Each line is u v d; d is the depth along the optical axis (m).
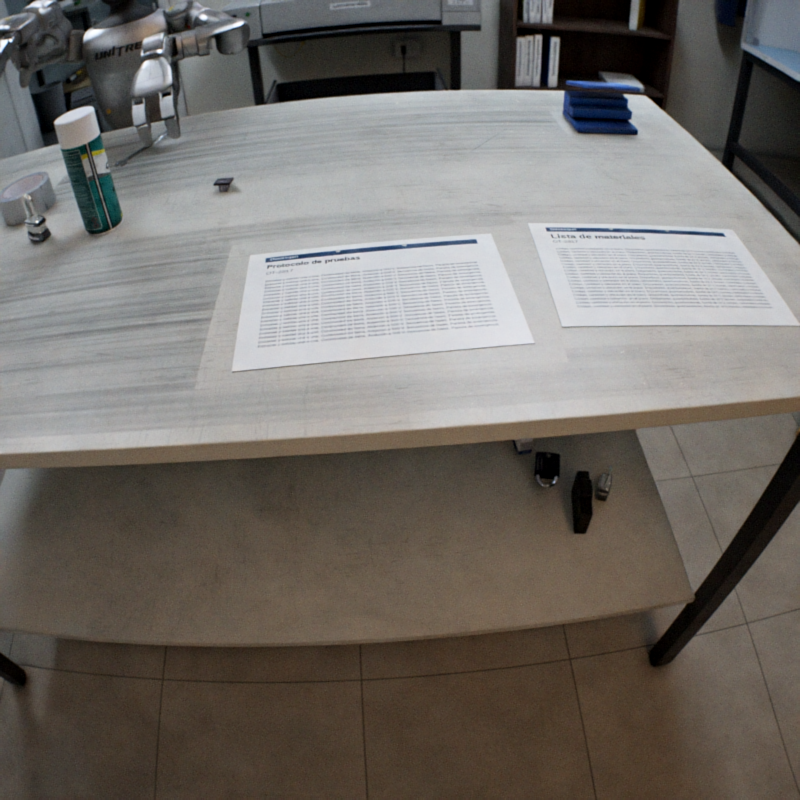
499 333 0.621
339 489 1.228
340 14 2.143
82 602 1.041
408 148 0.956
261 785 1.060
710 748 1.058
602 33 2.665
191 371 0.599
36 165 1.072
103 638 0.991
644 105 1.133
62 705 1.151
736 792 0.977
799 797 0.946
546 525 1.152
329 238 0.763
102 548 1.129
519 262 0.712
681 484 1.558
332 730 1.153
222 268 0.727
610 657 1.240
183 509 1.199
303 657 1.272
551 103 1.116
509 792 1.044
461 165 0.904
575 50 2.737
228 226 0.800
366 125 1.039
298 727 1.156
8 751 1.052
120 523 1.173
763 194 2.772
